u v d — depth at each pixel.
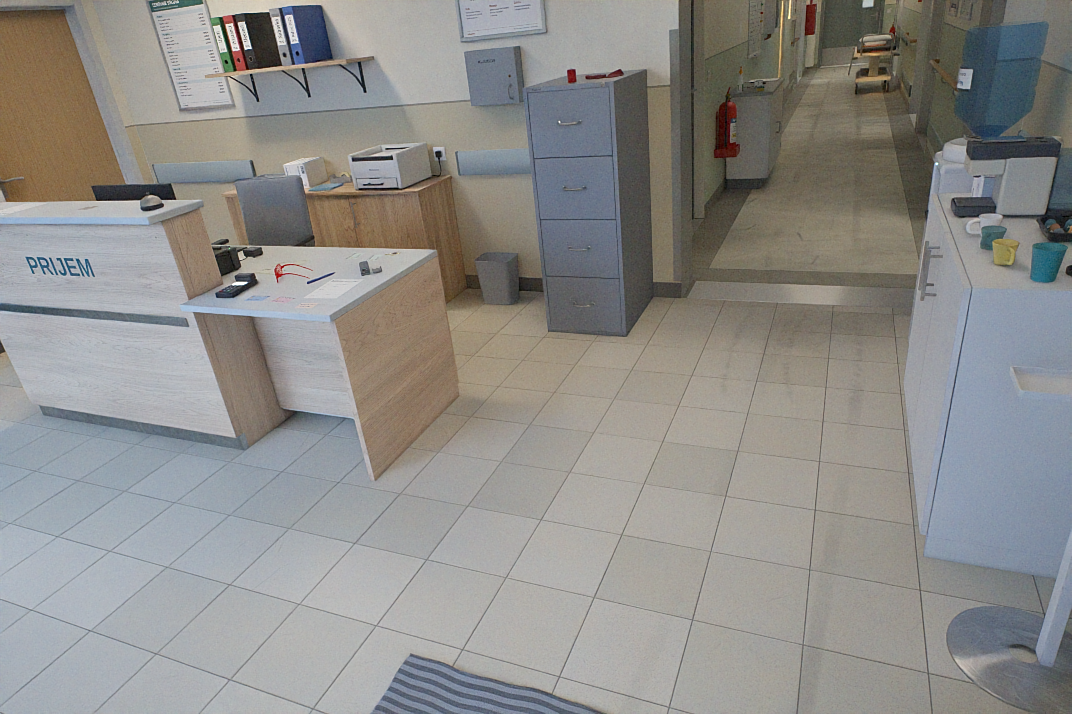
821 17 16.241
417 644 2.020
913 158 6.984
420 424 3.079
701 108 5.434
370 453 2.754
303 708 1.863
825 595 2.025
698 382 3.261
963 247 2.006
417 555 2.370
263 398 3.208
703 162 5.609
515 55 3.904
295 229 4.006
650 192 4.024
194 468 3.036
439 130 4.375
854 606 1.978
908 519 2.277
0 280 3.245
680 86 3.721
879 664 1.800
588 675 1.863
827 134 8.674
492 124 4.219
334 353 3.001
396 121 4.464
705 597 2.067
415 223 4.266
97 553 2.565
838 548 2.191
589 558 2.268
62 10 4.902
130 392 3.240
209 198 5.396
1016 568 2.022
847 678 1.773
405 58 4.249
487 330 4.101
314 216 4.548
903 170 6.575
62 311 3.153
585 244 3.655
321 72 4.518
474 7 3.942
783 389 3.120
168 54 4.925
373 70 4.368
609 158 3.401
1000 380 1.810
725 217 5.755
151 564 2.475
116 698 1.958
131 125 5.330
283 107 4.754
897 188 6.013
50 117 4.887
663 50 3.664
